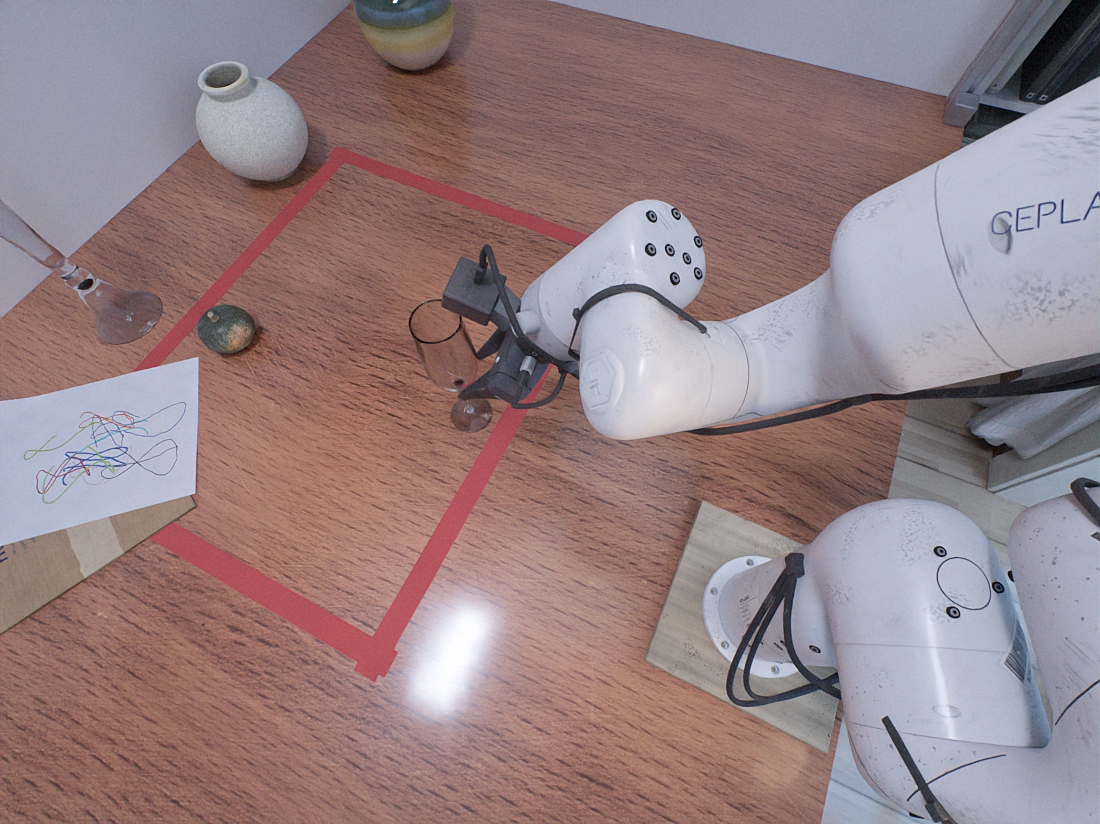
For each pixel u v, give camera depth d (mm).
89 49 742
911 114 916
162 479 649
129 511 632
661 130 914
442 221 833
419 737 527
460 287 405
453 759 518
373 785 510
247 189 875
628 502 627
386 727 531
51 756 527
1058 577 219
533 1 1099
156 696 549
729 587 536
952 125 901
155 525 624
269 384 710
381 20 890
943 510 298
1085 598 208
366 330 745
